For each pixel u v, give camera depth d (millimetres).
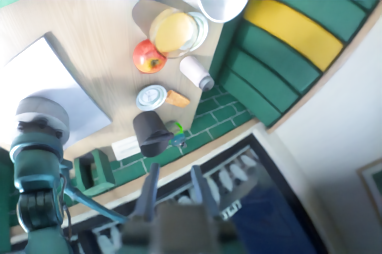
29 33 95
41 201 112
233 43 748
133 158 593
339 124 452
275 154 760
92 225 426
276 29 483
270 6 436
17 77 114
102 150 454
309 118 607
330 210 540
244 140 835
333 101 455
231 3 149
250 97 821
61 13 111
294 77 536
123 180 528
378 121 262
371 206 283
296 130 708
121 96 322
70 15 123
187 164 617
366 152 332
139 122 400
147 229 70
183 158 631
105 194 468
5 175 291
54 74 164
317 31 344
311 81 474
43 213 105
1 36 62
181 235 51
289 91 592
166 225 56
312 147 630
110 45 206
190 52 329
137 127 399
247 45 652
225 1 154
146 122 395
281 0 384
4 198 242
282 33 472
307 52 427
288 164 730
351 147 407
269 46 559
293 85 560
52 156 168
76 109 250
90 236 419
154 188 127
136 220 82
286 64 538
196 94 510
